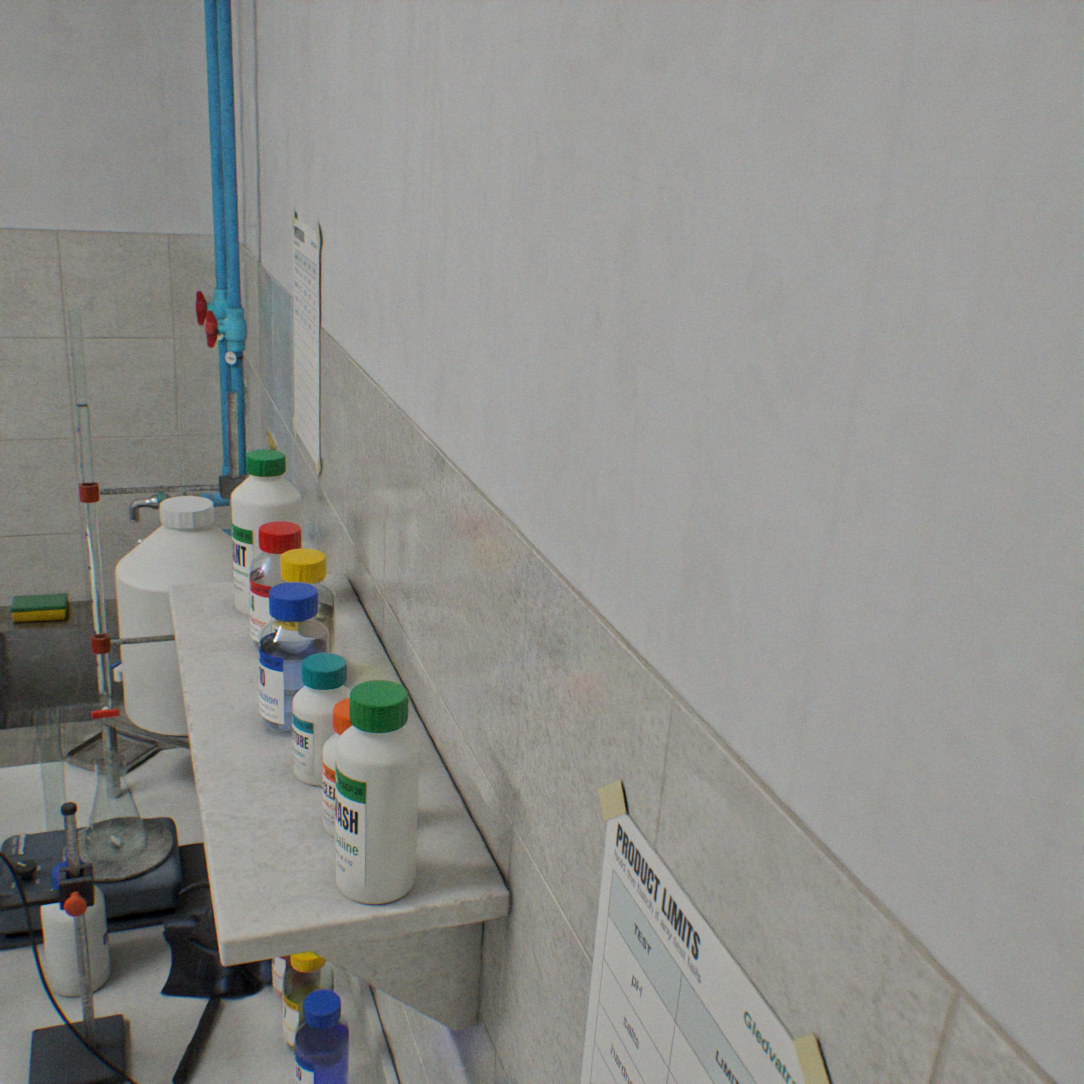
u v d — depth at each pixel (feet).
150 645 5.408
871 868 1.342
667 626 1.813
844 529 1.350
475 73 2.554
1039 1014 1.101
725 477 1.609
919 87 1.178
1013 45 1.054
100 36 6.942
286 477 5.893
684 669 1.767
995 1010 1.158
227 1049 4.362
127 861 4.984
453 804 2.972
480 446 2.696
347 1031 4.109
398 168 3.273
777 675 1.511
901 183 1.214
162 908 4.985
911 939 1.275
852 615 1.346
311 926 2.495
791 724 1.487
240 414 6.514
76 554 8.009
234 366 6.410
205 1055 4.328
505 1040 2.797
